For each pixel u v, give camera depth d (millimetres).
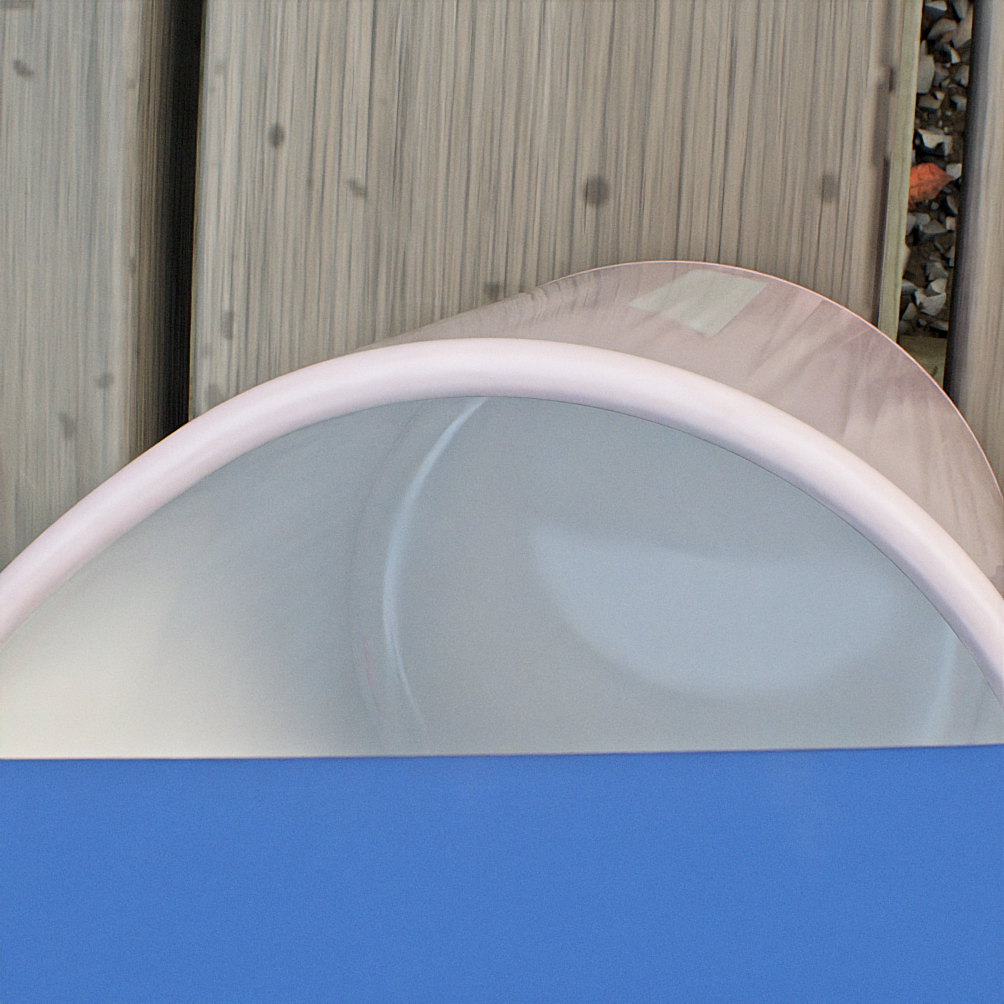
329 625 159
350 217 169
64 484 181
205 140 170
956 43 905
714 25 158
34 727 104
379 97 166
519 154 164
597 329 94
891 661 158
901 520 83
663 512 160
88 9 170
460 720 169
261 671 141
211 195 171
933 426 121
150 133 176
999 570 92
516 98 163
